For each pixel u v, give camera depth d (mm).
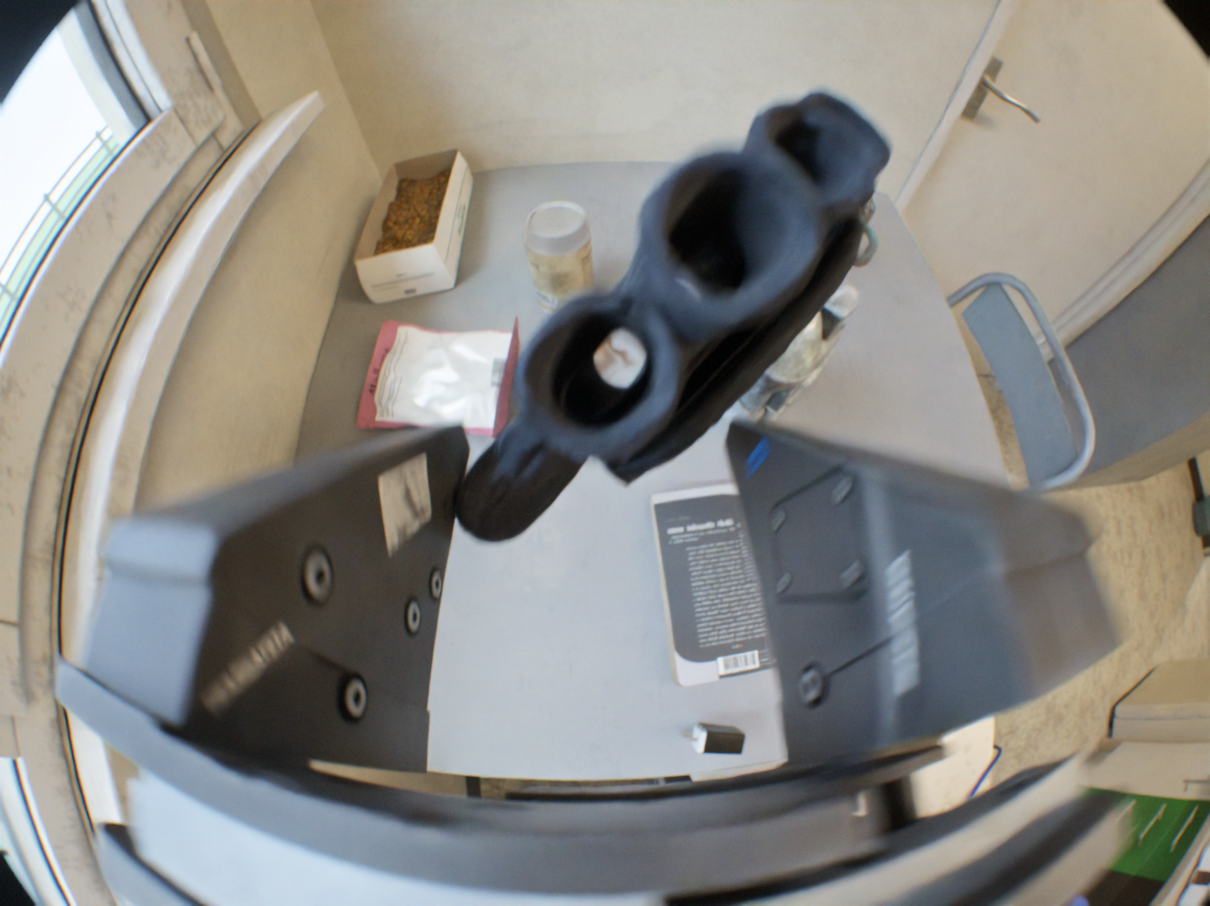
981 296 587
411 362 410
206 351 275
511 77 433
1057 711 944
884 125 475
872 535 54
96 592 120
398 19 301
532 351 65
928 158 509
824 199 58
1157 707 626
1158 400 593
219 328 289
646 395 81
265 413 374
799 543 78
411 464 81
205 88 161
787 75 426
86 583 118
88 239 110
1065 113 314
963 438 440
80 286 117
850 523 60
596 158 592
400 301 480
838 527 64
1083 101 260
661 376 68
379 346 422
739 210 70
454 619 373
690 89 468
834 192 72
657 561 393
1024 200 568
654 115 515
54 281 89
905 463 60
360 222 529
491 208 532
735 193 63
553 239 358
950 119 418
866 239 537
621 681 361
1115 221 481
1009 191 562
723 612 352
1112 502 1201
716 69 431
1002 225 660
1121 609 1045
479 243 509
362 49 328
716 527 374
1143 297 573
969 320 637
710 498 381
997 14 192
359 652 56
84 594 116
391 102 429
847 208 59
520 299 479
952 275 865
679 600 356
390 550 70
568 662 365
